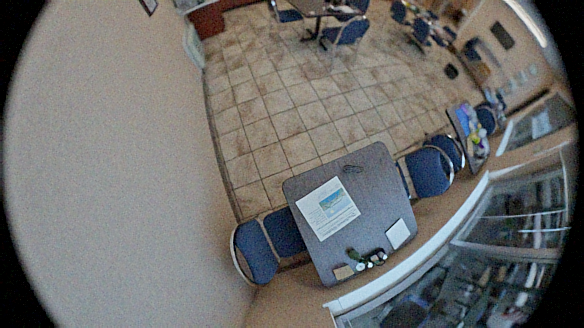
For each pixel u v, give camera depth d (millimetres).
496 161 786
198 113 1513
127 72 502
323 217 884
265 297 941
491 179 752
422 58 2248
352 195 918
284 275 1266
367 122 1852
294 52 2154
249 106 1916
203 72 2091
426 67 2180
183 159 967
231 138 1814
